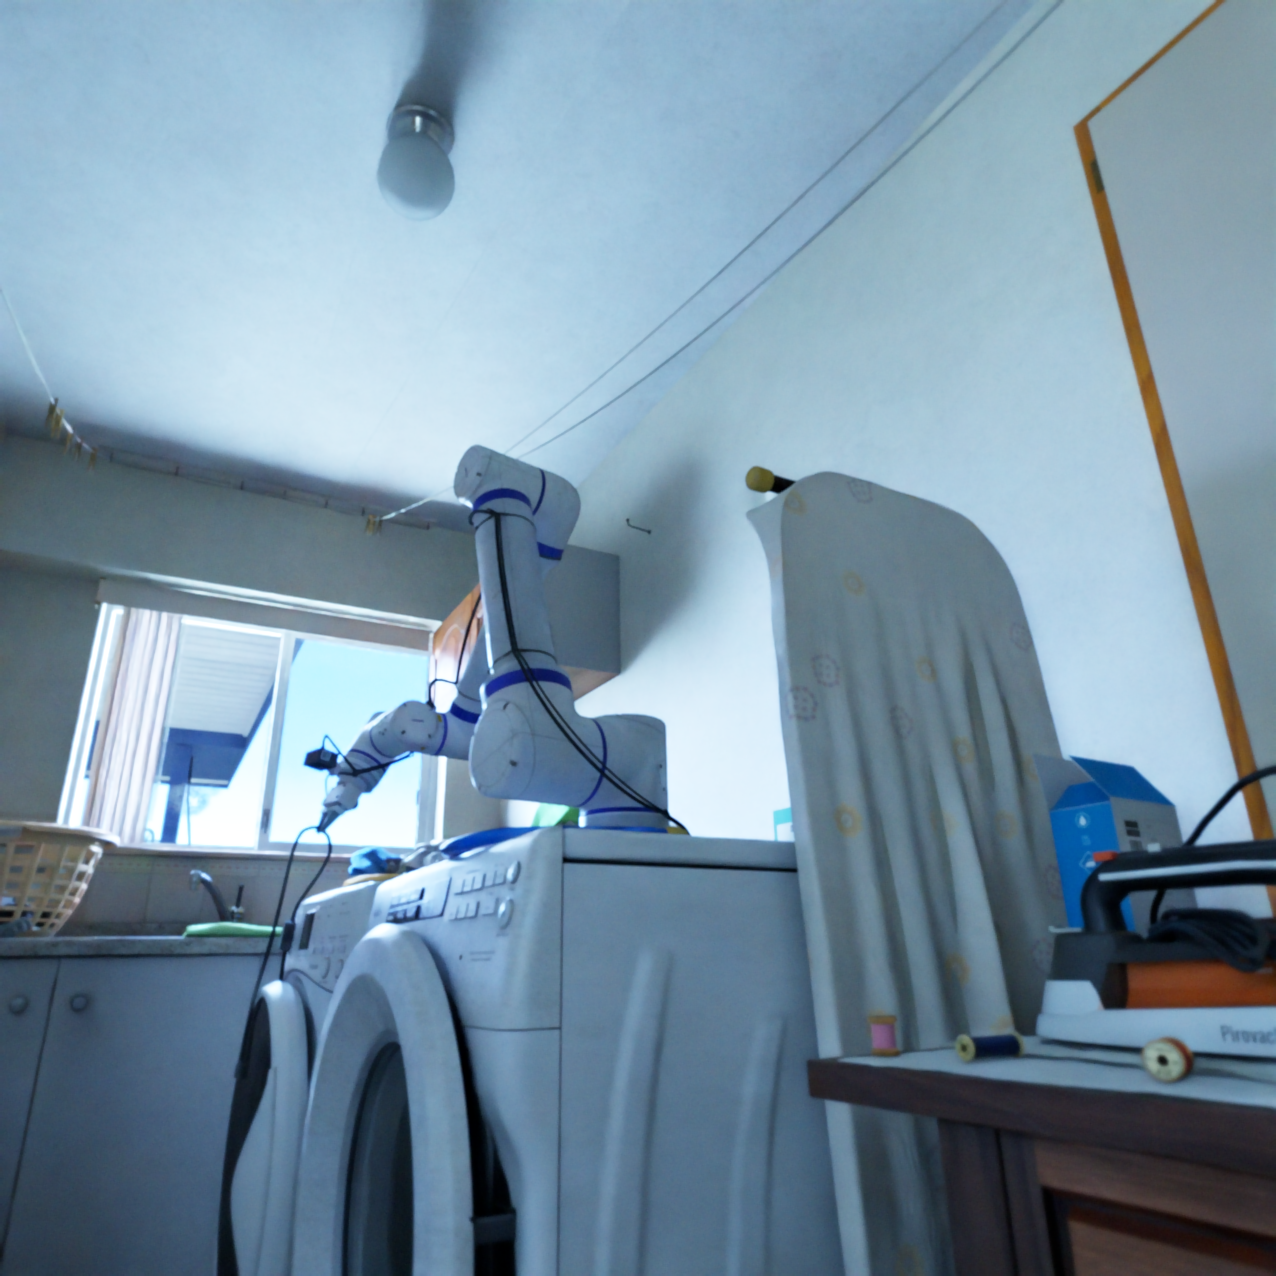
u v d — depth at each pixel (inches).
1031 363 58.18
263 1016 66.39
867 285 74.51
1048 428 56.21
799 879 38.78
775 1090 36.23
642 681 98.70
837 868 38.02
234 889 111.19
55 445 111.89
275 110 69.39
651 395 104.93
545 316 91.88
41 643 109.51
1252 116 46.31
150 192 76.40
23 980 79.86
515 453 116.14
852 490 48.17
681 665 91.75
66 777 106.43
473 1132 33.46
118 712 112.53
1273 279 44.09
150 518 114.76
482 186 76.49
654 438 105.50
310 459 116.52
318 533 125.25
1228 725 43.35
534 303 90.05
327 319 91.66
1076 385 54.87
